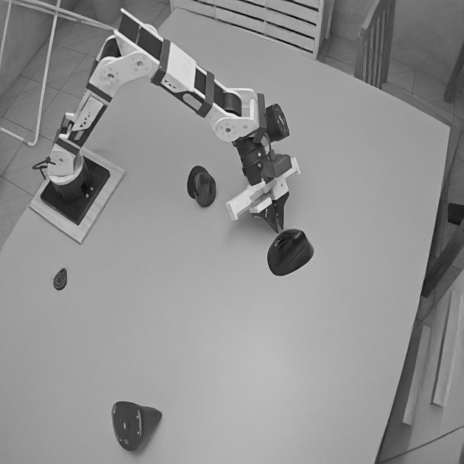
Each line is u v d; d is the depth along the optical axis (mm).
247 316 860
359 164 1027
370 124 1087
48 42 2651
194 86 736
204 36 1261
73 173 906
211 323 855
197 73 755
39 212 973
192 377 806
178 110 1120
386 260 907
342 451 732
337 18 2488
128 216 974
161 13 2715
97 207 974
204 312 866
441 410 963
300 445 741
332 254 918
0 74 2354
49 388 794
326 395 782
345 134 1071
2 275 911
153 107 1129
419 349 1278
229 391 792
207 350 830
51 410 774
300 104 1120
